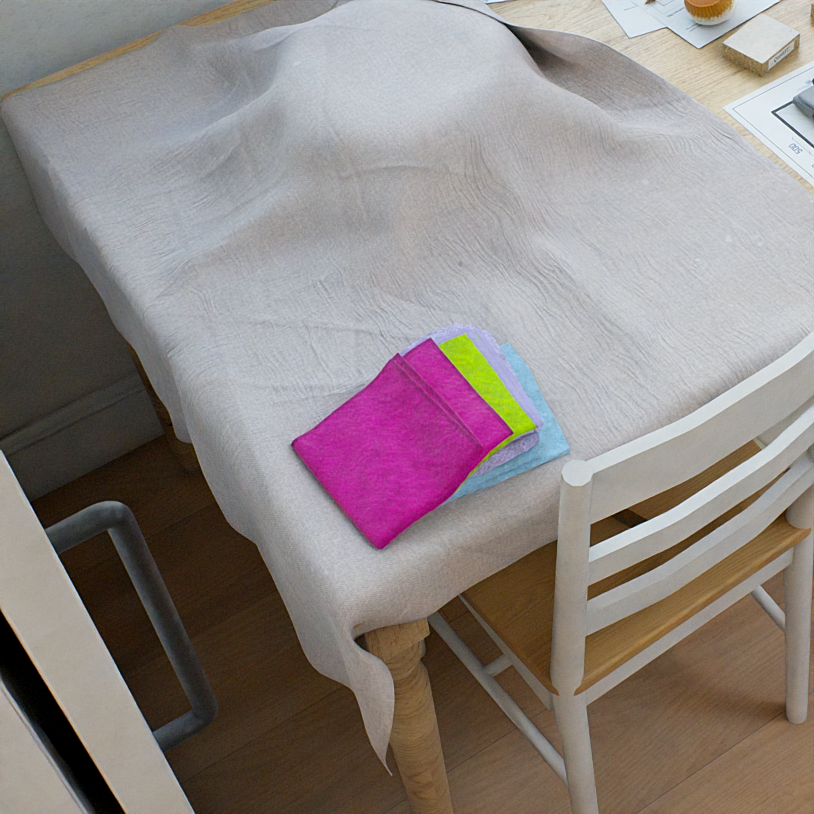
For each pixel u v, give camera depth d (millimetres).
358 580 1408
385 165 1653
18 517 857
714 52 1901
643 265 1669
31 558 884
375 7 1792
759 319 1615
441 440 1465
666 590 1609
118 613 2244
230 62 1847
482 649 2201
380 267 1640
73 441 2344
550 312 1626
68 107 1843
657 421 1525
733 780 2070
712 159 1775
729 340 1597
